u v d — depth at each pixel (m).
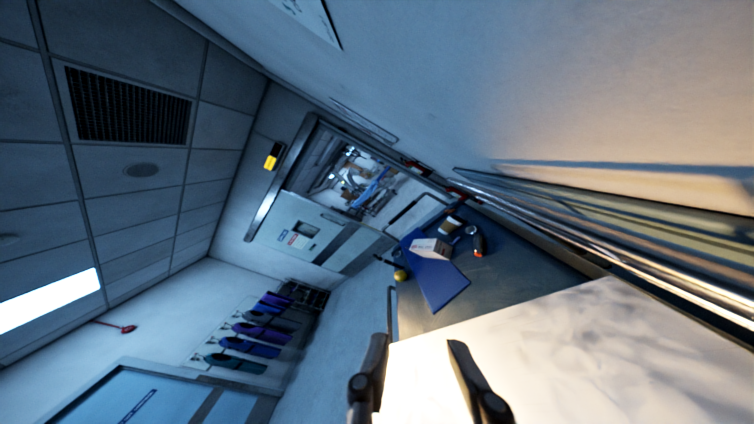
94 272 1.529
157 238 1.861
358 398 0.062
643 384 0.171
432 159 0.901
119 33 0.787
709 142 0.103
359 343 1.611
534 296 0.299
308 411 1.525
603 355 0.199
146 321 2.095
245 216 2.555
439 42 0.140
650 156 0.136
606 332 0.208
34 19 0.626
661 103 0.097
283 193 2.201
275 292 2.911
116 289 1.897
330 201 7.416
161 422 1.639
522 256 0.362
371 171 8.598
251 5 0.267
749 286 0.073
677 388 0.158
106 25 0.747
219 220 2.635
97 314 1.928
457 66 0.155
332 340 2.063
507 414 0.055
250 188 2.279
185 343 2.094
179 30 0.931
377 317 1.666
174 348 2.019
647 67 0.085
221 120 1.501
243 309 2.677
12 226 0.936
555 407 0.201
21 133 0.764
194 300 2.493
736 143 0.096
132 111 1.004
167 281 2.532
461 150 0.422
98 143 0.981
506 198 0.220
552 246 0.387
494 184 0.524
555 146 0.192
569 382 0.205
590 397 0.188
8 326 1.267
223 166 1.908
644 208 0.190
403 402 0.337
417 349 0.391
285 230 2.551
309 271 3.187
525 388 0.228
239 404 1.945
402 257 0.775
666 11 0.066
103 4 0.709
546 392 0.213
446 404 0.282
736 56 0.068
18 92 0.694
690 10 0.063
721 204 0.144
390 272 2.076
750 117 0.083
